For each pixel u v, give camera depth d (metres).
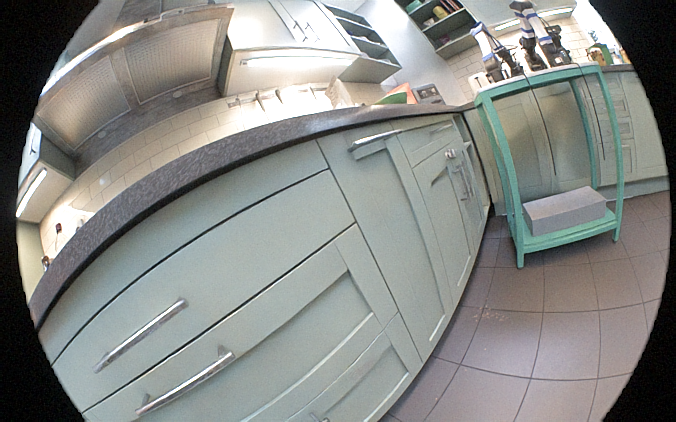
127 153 0.405
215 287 0.196
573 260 0.430
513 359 0.352
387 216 0.407
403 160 0.457
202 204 0.197
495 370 0.367
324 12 0.735
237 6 0.408
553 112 0.510
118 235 0.117
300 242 0.276
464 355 0.508
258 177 0.246
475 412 0.271
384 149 0.428
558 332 0.282
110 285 0.097
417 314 0.440
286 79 0.844
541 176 0.767
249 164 0.239
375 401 0.340
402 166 0.451
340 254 0.316
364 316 0.343
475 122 0.968
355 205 0.345
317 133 0.294
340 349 0.294
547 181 0.738
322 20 0.724
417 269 0.462
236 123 0.739
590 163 0.370
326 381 0.267
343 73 1.045
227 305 0.201
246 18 0.450
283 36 0.569
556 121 0.521
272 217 0.254
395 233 0.418
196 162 0.178
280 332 0.245
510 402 0.220
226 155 0.202
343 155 0.341
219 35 0.378
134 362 0.088
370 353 0.334
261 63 0.588
